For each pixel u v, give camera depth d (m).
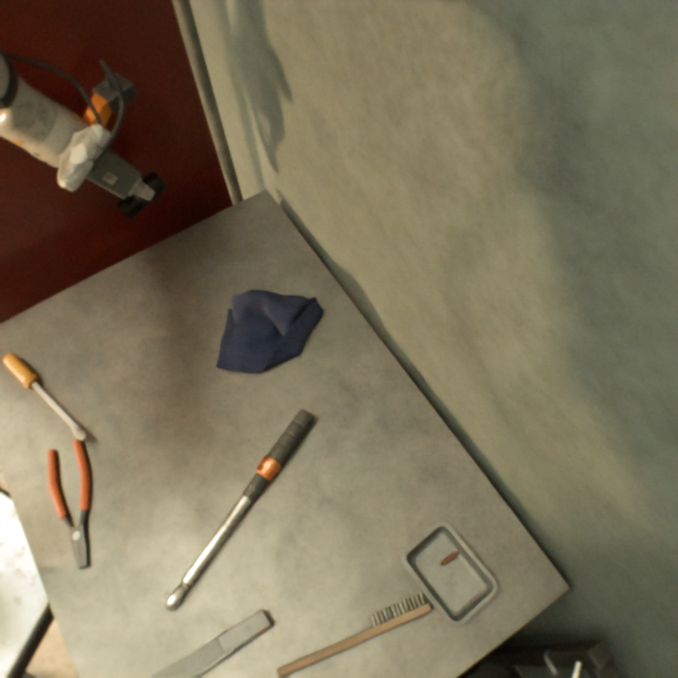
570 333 0.479
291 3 0.623
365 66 0.554
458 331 0.671
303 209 0.977
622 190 0.353
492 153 0.449
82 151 0.713
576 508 0.632
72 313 0.942
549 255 0.451
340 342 0.895
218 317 0.926
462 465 0.795
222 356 0.888
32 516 0.787
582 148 0.365
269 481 0.797
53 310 0.947
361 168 0.682
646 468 0.477
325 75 0.641
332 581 0.733
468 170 0.490
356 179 0.712
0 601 0.824
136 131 0.892
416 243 0.652
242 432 0.832
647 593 0.579
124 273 0.976
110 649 0.704
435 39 0.439
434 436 0.816
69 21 0.711
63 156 0.725
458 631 0.699
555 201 0.413
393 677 0.678
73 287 0.967
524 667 1.244
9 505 0.893
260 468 0.779
